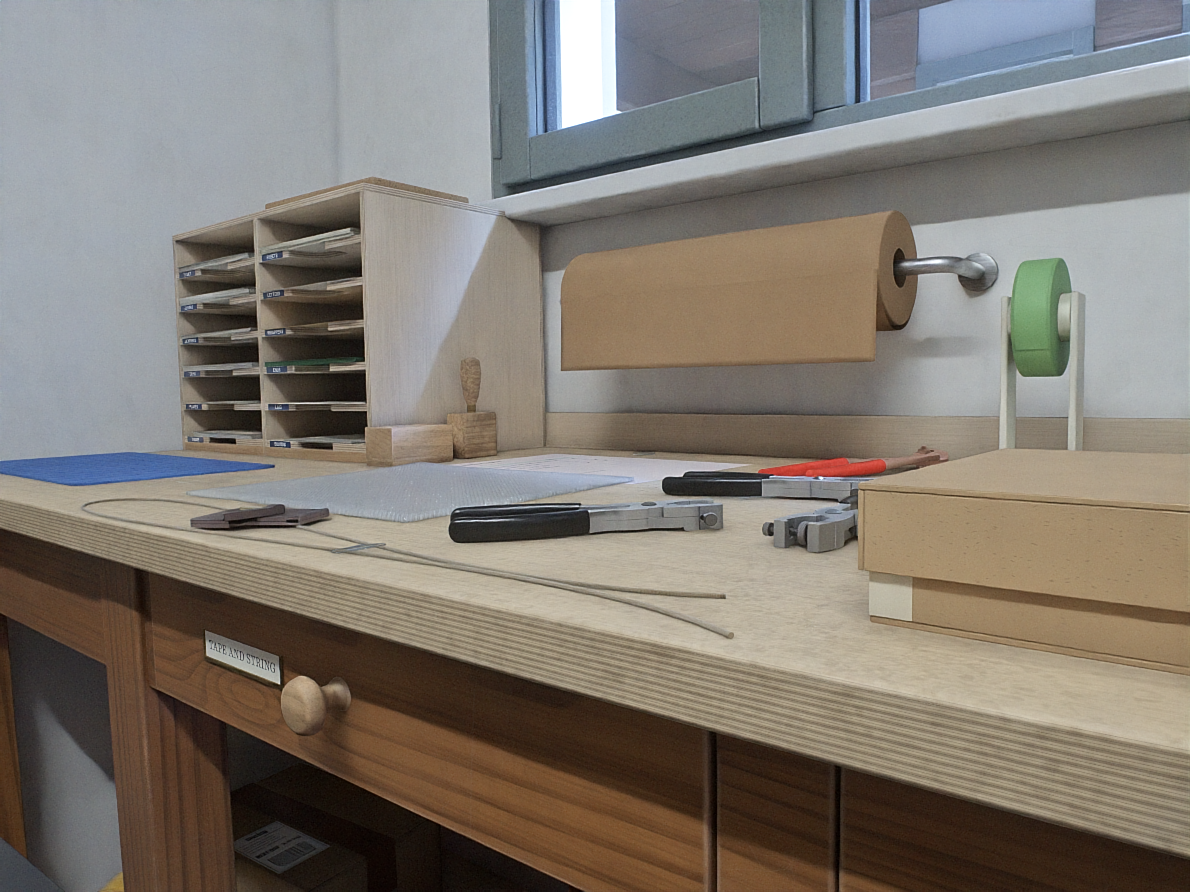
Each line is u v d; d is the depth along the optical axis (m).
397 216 1.030
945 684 0.250
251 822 1.136
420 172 1.417
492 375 1.163
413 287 1.053
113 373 1.267
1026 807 0.228
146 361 1.304
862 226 0.819
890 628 0.308
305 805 1.179
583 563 0.431
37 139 1.175
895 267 0.834
